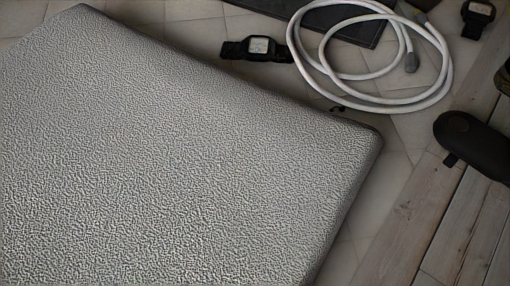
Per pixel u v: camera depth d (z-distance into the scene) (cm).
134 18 54.6
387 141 41.7
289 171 35.6
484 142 38.1
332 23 53.0
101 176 36.1
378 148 37.6
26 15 55.2
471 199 37.2
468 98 44.9
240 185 35.4
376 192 38.1
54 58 44.5
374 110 43.5
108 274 30.8
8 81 42.1
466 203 36.9
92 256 31.7
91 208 34.2
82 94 42.1
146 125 39.6
